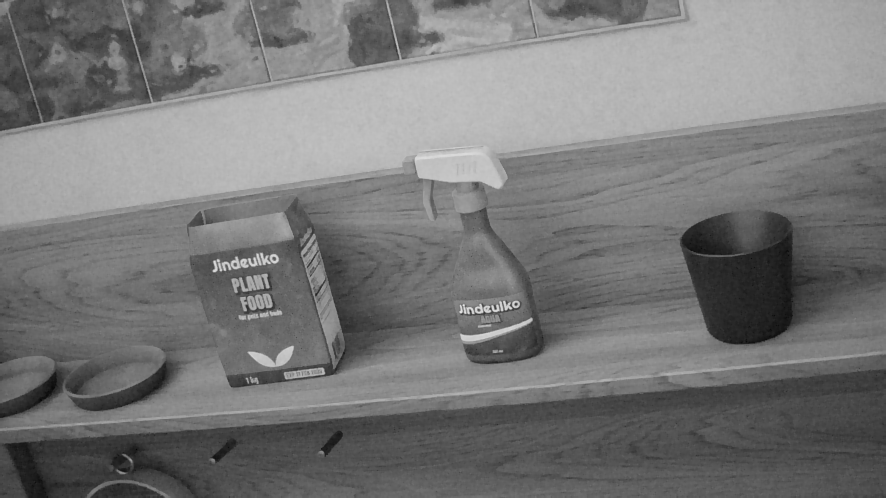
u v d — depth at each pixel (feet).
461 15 4.654
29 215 5.411
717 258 4.195
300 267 4.652
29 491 5.700
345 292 5.055
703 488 5.057
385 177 4.829
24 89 5.155
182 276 5.188
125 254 5.207
